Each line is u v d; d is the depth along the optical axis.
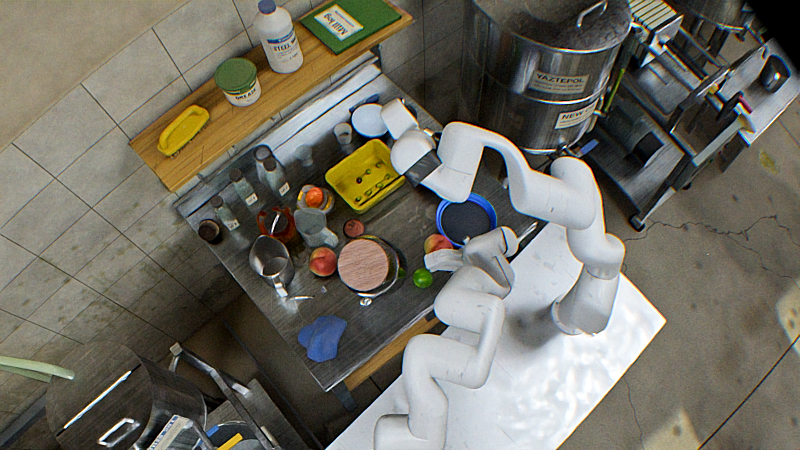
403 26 1.292
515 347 1.607
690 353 2.164
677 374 2.182
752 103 1.730
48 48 1.062
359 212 1.730
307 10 1.347
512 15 1.191
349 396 2.240
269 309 1.817
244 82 1.294
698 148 2.135
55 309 1.945
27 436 2.629
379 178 1.738
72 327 2.107
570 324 1.521
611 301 1.173
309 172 1.803
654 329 1.486
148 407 1.361
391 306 1.718
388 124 1.059
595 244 1.028
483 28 1.303
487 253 1.322
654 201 1.958
